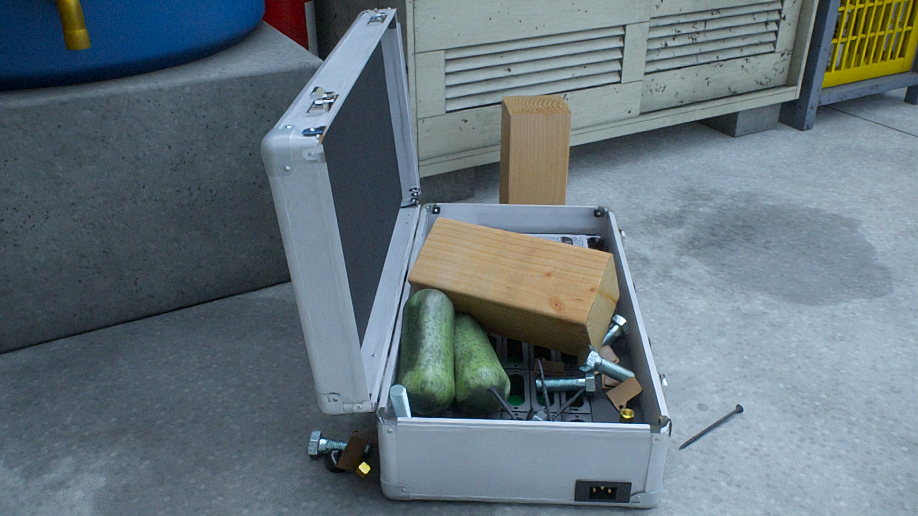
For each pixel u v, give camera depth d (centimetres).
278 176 58.7
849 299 106.3
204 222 100.7
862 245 119.8
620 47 134.9
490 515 73.3
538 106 113.2
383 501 74.9
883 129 164.7
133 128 91.7
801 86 161.2
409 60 115.4
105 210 94.1
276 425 84.4
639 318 84.1
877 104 179.2
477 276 84.2
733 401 87.7
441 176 130.4
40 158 88.3
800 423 84.4
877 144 157.1
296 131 58.5
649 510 73.8
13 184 88.1
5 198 88.3
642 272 112.8
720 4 142.9
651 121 143.5
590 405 81.1
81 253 94.9
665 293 107.7
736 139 159.8
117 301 99.6
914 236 122.3
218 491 76.1
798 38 155.4
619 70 136.6
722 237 122.2
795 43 156.3
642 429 69.0
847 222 126.6
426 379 75.2
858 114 173.1
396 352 78.8
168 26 92.5
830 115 172.6
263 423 84.7
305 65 98.4
